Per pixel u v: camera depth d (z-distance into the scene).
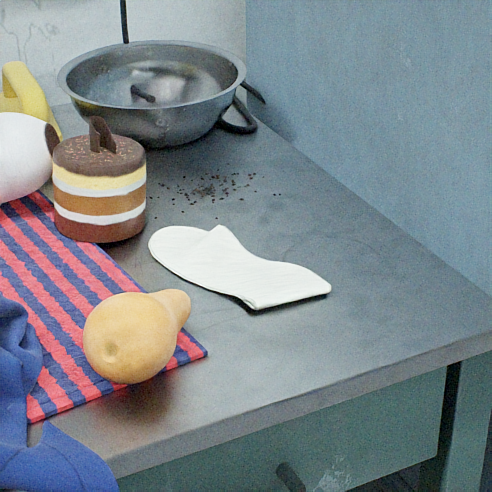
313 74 1.131
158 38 1.270
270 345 0.788
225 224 0.955
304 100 1.166
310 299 0.843
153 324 0.707
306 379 0.750
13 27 1.178
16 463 0.647
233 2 1.295
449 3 0.880
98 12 1.218
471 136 0.899
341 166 1.126
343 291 0.853
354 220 0.959
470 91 0.884
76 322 0.810
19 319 0.763
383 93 1.011
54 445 0.676
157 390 0.741
